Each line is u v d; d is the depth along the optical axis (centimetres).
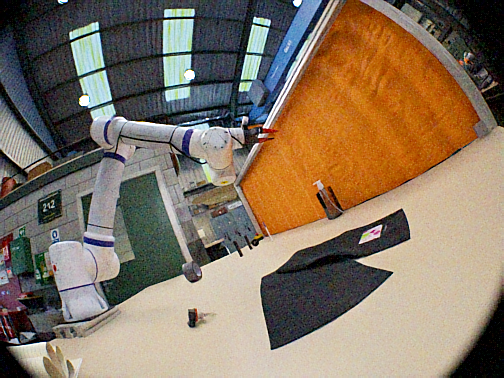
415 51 21.1
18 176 171.2
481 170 7.8
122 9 236.0
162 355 15.2
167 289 81.1
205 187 655.5
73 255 37.2
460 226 7.9
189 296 50.7
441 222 12.0
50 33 132.7
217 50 525.8
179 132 52.1
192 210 604.3
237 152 765.8
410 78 28.5
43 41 131.3
